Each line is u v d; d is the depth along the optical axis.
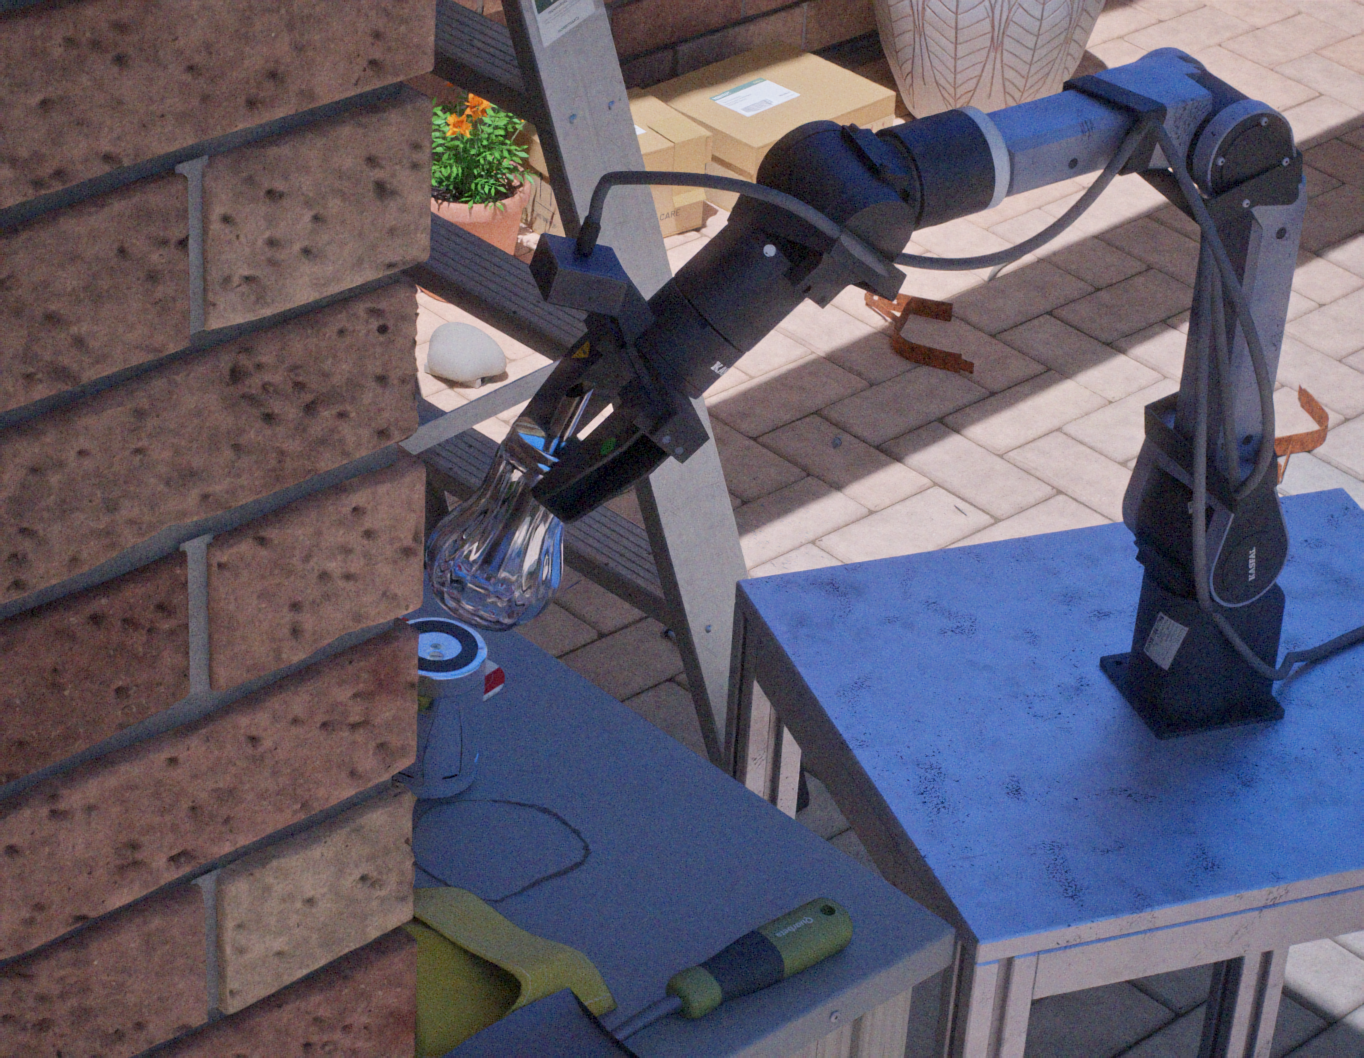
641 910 2.069
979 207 1.966
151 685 1.494
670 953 2.037
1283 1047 3.297
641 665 3.775
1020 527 4.042
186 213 1.395
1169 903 2.107
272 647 1.535
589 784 2.169
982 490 4.105
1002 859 2.136
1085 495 4.108
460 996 1.969
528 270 3.311
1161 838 2.161
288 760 1.571
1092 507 4.093
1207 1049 2.755
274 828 1.584
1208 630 2.229
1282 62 5.156
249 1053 1.637
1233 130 2.010
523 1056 1.940
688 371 1.940
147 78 1.350
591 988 1.991
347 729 1.590
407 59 1.440
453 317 4.385
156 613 1.481
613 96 3.009
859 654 2.312
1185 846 2.155
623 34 4.714
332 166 1.436
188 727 1.526
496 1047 1.941
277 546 1.510
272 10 1.379
